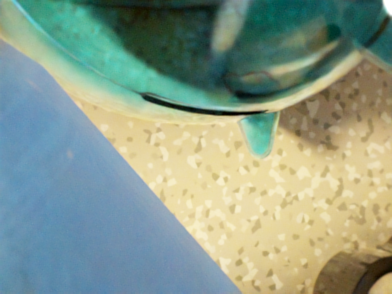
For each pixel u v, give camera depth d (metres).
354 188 0.297
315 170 0.292
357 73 0.296
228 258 0.284
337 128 0.294
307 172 0.291
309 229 0.292
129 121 0.273
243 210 0.285
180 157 0.278
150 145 0.275
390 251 0.288
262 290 0.287
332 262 0.290
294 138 0.290
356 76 0.296
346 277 0.276
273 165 0.288
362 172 0.297
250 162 0.285
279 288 0.289
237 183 0.284
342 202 0.295
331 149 0.294
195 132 0.280
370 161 0.298
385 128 0.300
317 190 0.293
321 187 0.293
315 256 0.293
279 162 0.288
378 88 0.299
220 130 0.282
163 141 0.276
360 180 0.297
